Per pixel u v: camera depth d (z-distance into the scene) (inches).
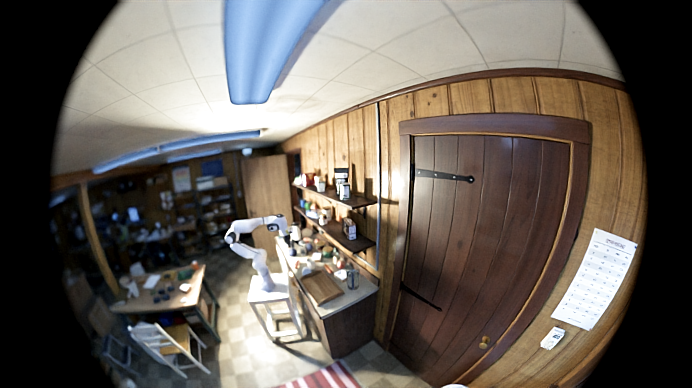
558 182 11.08
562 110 7.95
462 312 26.24
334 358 47.08
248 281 94.85
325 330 41.15
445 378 27.23
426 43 13.95
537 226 14.55
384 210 43.58
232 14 5.53
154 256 78.80
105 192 45.41
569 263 8.75
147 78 7.63
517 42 6.96
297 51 16.31
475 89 19.12
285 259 66.30
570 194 9.13
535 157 13.88
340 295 46.80
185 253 105.92
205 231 129.91
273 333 55.47
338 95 35.75
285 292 54.37
